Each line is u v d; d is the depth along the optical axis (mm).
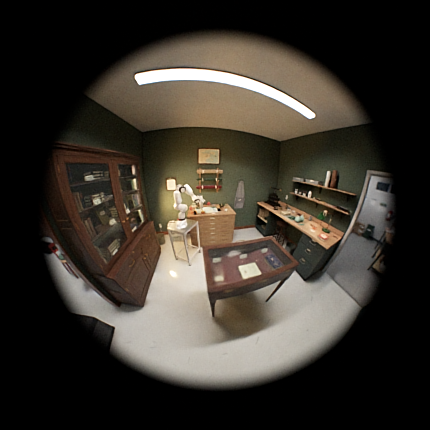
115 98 522
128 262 889
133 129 1338
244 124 1731
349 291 706
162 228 2667
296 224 1566
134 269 969
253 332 706
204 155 2204
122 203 1013
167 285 1324
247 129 1971
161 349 468
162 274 1512
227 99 969
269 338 600
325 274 1216
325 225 1361
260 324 786
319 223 1501
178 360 402
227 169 2437
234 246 1065
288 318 768
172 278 1472
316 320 602
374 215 1539
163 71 412
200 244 2268
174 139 1934
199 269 1728
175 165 2168
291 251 1774
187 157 2157
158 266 1667
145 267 1253
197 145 2095
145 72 369
